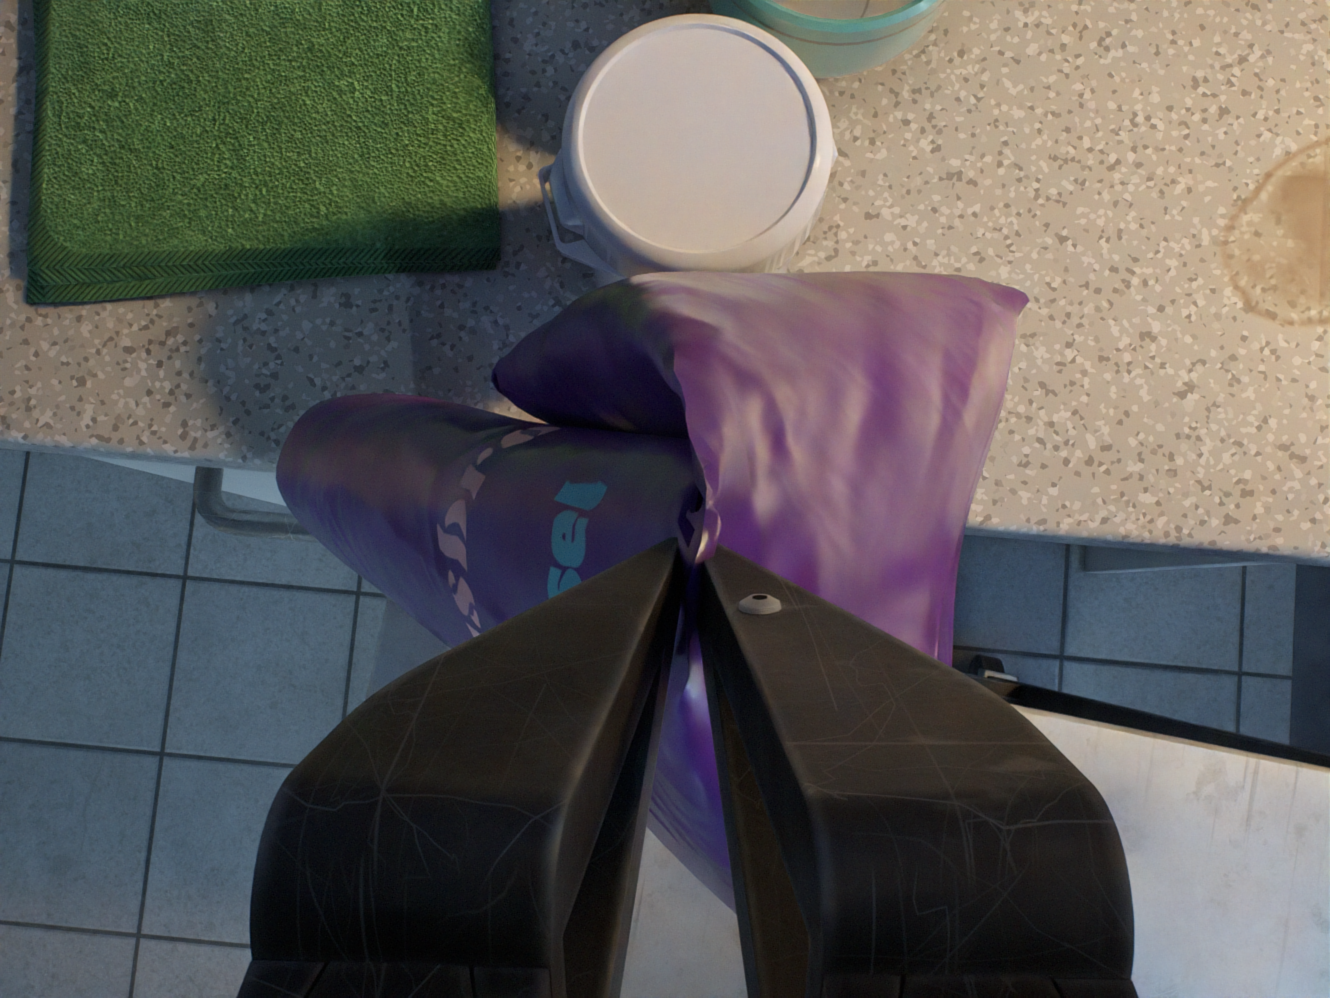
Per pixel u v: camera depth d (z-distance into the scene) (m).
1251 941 0.367
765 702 0.089
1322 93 0.386
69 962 1.236
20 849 1.248
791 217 0.280
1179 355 0.378
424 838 0.071
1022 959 0.069
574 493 0.179
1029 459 0.375
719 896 0.205
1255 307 0.378
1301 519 0.372
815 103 0.282
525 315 0.381
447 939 0.070
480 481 0.211
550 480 0.188
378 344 0.381
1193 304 0.379
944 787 0.074
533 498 0.190
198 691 1.263
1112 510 0.373
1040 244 0.382
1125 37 0.388
